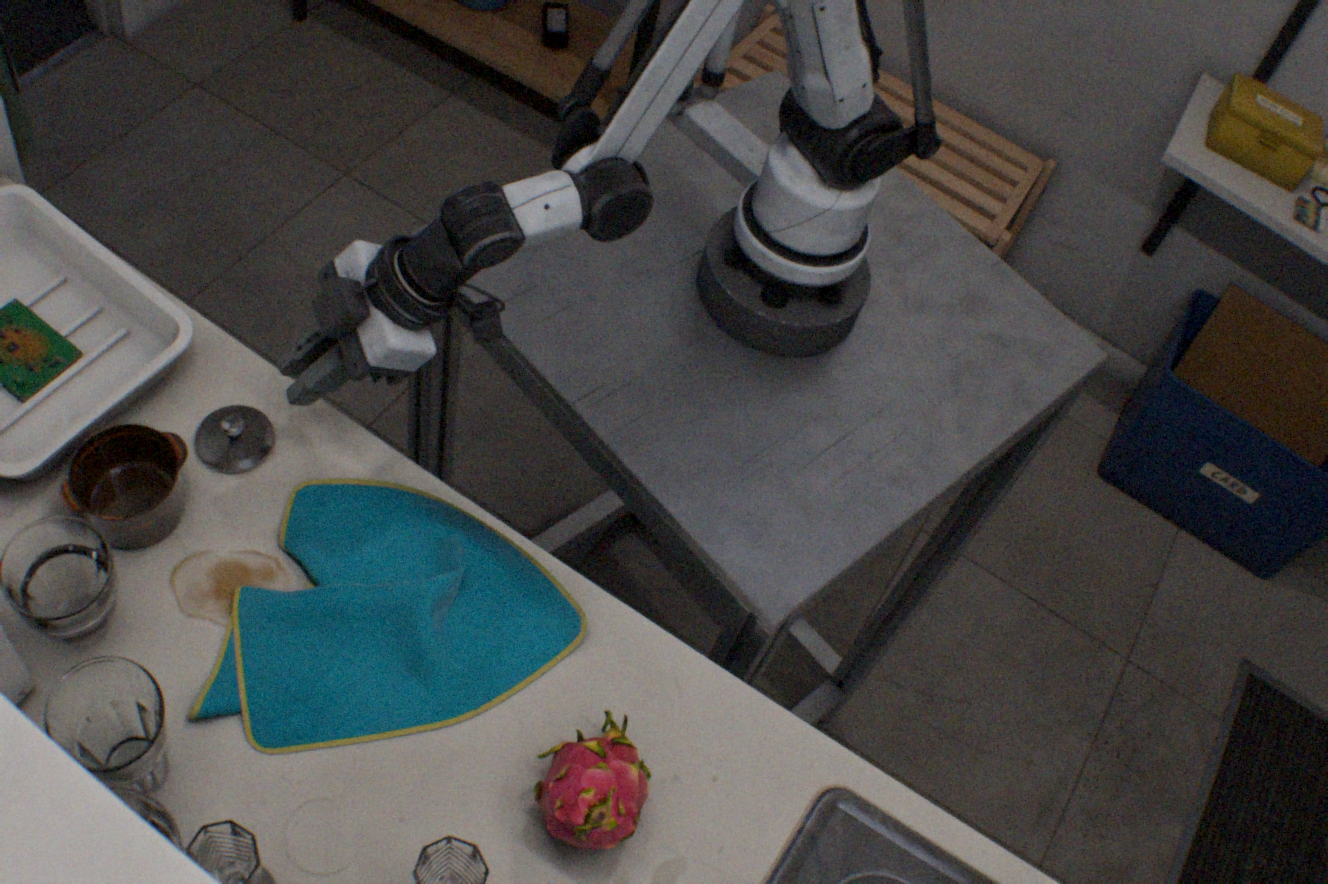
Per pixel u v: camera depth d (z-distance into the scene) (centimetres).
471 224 81.7
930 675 201.3
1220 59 191.9
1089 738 199.5
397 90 259.6
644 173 87.9
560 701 91.3
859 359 111.1
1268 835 193.6
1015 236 237.2
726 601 98.4
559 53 246.9
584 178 85.3
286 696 86.6
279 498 96.5
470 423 213.2
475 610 94.0
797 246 102.0
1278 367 218.0
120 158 234.4
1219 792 197.1
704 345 108.6
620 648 94.7
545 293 108.7
